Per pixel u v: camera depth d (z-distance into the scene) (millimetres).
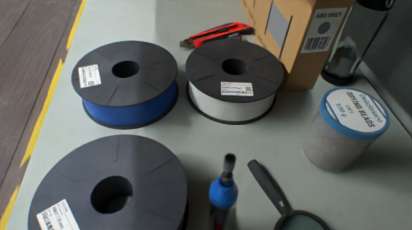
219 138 494
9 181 588
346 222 402
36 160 446
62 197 339
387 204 425
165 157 385
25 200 401
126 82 485
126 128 494
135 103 452
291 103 564
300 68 537
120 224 321
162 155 387
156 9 797
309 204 418
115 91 469
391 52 603
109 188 382
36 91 771
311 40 487
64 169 365
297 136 506
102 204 385
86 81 480
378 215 412
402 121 587
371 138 369
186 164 455
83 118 510
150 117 503
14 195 567
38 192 342
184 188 355
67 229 313
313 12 442
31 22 1006
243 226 391
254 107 497
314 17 450
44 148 462
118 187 390
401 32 572
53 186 348
